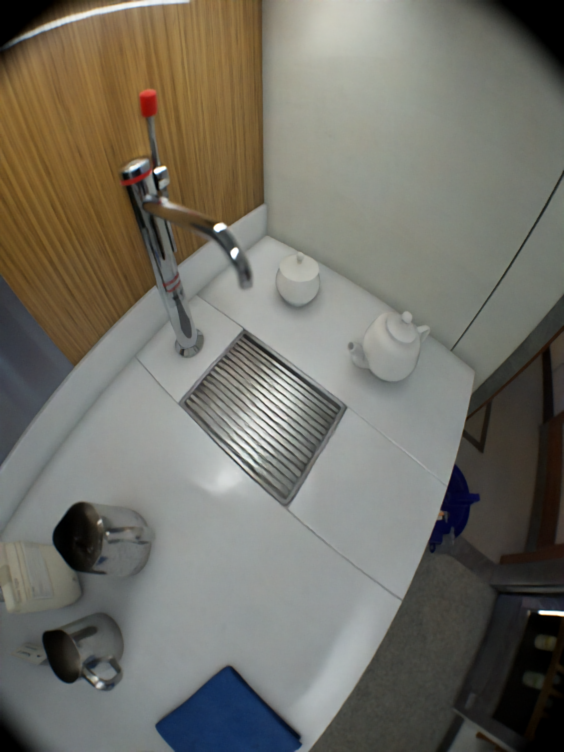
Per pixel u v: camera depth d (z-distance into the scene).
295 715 0.224
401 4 0.151
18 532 0.297
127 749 0.175
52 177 0.193
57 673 0.158
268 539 0.333
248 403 0.424
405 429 0.405
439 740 0.622
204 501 0.353
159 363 0.454
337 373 0.450
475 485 1.228
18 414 0.282
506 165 0.215
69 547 0.234
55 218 0.223
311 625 0.282
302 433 0.403
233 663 0.256
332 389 0.436
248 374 0.450
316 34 0.240
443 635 0.890
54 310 0.282
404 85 0.235
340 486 0.366
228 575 0.310
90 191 0.246
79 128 0.186
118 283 0.362
